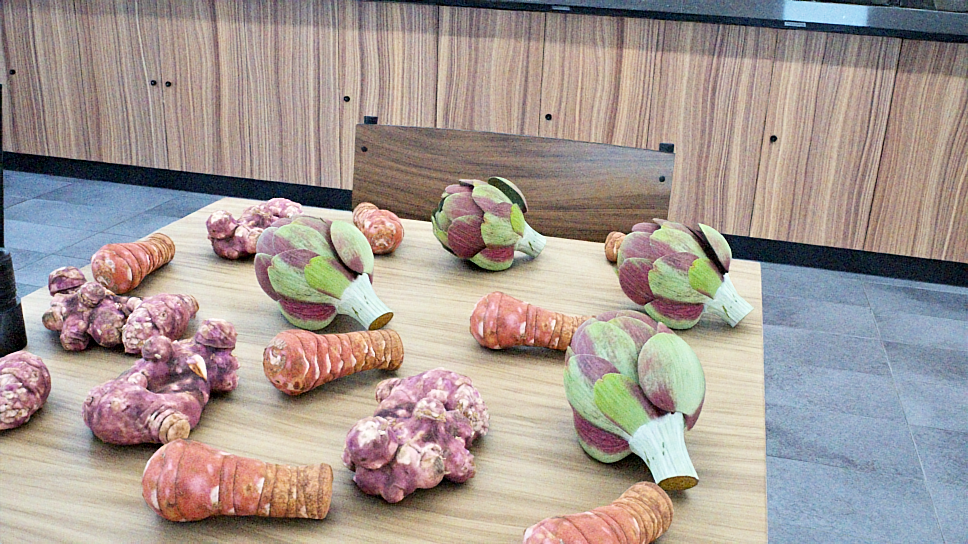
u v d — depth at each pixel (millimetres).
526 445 649
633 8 2999
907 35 2897
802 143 3086
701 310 850
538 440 656
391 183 1334
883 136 3006
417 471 569
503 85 3301
